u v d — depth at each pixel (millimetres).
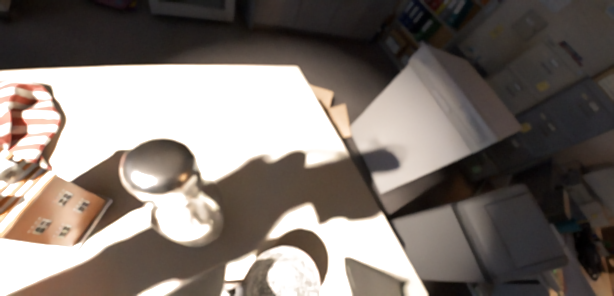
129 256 245
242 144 401
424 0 2490
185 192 114
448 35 2488
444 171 2073
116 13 1241
